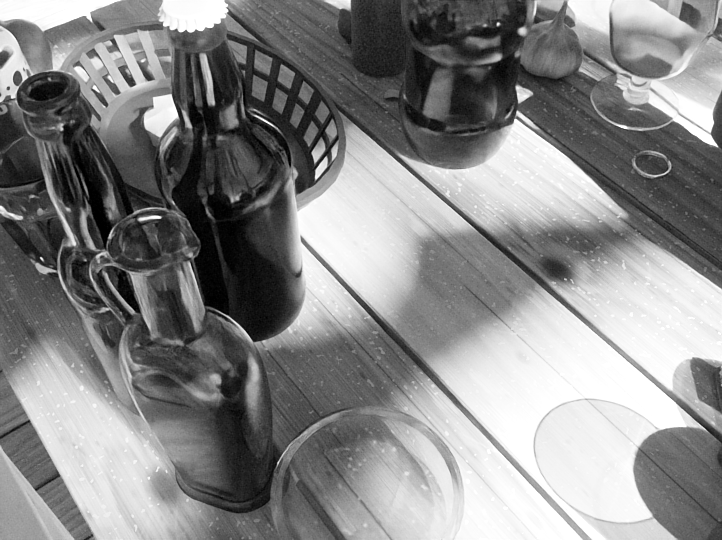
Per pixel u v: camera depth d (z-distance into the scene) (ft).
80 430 1.612
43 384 1.682
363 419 1.615
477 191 2.011
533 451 1.564
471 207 1.976
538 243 1.899
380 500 1.507
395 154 2.112
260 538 1.466
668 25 2.440
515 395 1.643
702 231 1.912
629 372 1.673
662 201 1.976
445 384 1.666
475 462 1.552
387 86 2.280
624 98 2.226
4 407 5.083
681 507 1.488
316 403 1.640
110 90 2.215
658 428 1.590
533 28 2.224
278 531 1.474
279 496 1.516
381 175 2.055
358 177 2.052
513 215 1.957
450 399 1.678
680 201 1.975
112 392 1.666
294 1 2.558
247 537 1.468
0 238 1.943
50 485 4.747
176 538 1.469
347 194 2.015
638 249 1.881
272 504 1.506
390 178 2.048
